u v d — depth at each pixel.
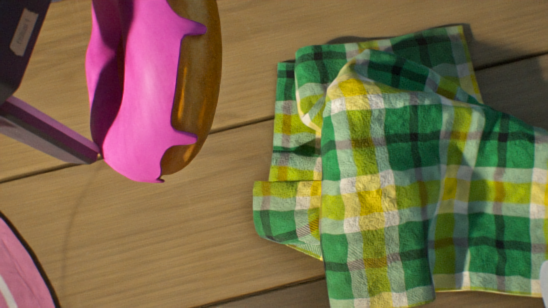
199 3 0.333
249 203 0.559
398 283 0.511
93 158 0.369
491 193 0.548
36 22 0.319
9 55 0.311
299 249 0.544
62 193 0.565
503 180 0.545
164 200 0.561
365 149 0.509
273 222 0.536
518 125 0.545
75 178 0.568
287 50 0.591
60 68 0.592
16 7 0.312
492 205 0.548
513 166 0.543
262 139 0.572
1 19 0.307
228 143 0.572
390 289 0.511
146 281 0.545
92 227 0.557
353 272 0.506
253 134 0.573
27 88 0.589
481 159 0.544
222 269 0.546
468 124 0.537
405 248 0.512
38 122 0.339
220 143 0.572
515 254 0.538
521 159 0.541
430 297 0.517
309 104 0.557
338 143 0.507
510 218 0.546
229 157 0.569
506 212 0.547
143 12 0.327
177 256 0.549
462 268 0.534
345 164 0.505
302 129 0.569
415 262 0.513
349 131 0.507
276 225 0.534
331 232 0.508
